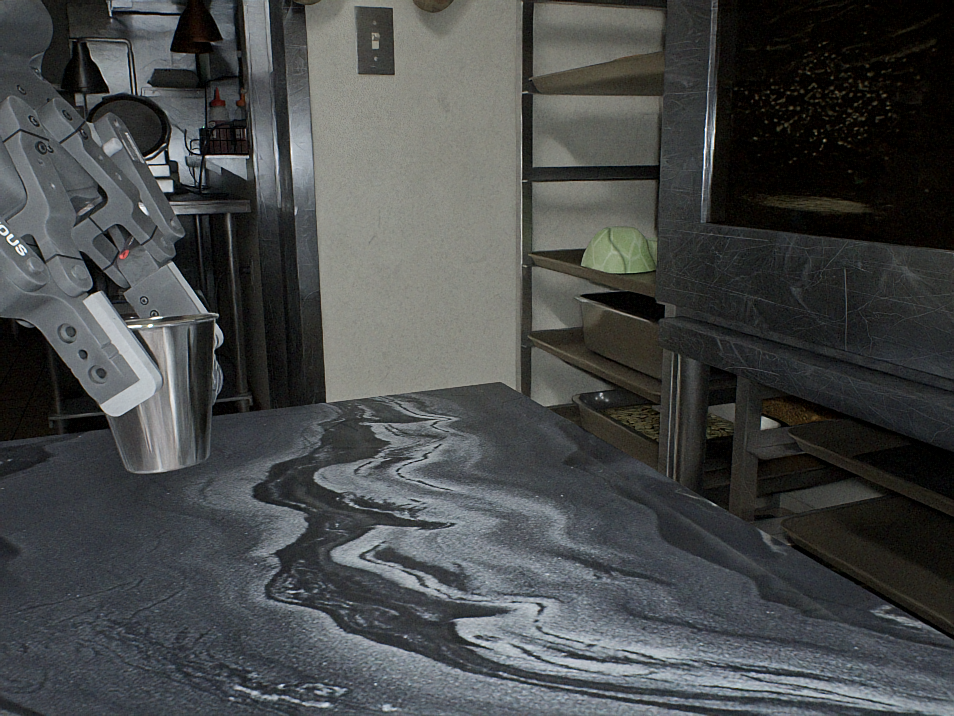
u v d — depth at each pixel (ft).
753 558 2.162
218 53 12.481
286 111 4.843
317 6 4.769
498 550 2.222
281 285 8.962
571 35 5.357
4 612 1.944
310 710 1.588
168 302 1.082
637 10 5.484
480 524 2.380
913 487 2.768
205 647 1.796
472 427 3.229
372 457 2.919
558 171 5.127
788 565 2.124
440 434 3.152
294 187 4.900
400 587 2.037
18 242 0.818
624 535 2.301
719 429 4.751
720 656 1.743
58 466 2.867
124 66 13.679
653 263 4.814
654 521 2.386
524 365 5.327
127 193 1.032
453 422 3.292
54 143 0.980
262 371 9.988
